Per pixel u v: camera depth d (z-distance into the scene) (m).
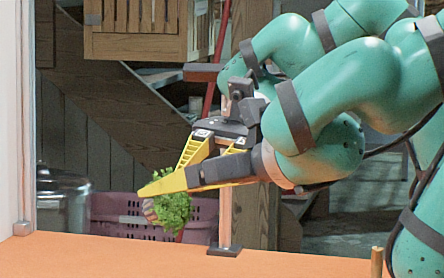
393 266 1.045
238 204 3.469
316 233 5.092
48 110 5.942
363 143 1.155
